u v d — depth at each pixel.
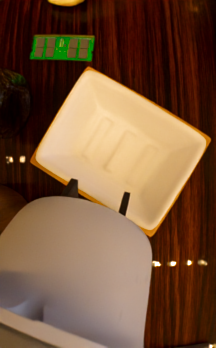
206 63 0.186
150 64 0.189
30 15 0.193
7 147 0.199
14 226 0.078
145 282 0.073
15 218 0.084
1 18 0.195
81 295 0.056
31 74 0.195
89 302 0.055
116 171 0.170
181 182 0.142
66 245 0.067
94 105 0.165
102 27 0.190
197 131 0.153
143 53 0.189
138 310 0.063
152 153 0.166
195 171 0.190
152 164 0.169
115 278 0.064
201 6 0.184
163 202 0.145
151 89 0.190
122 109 0.156
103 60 0.191
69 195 0.109
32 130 0.197
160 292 0.195
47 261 0.062
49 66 0.194
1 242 0.073
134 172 0.168
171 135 0.152
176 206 0.192
